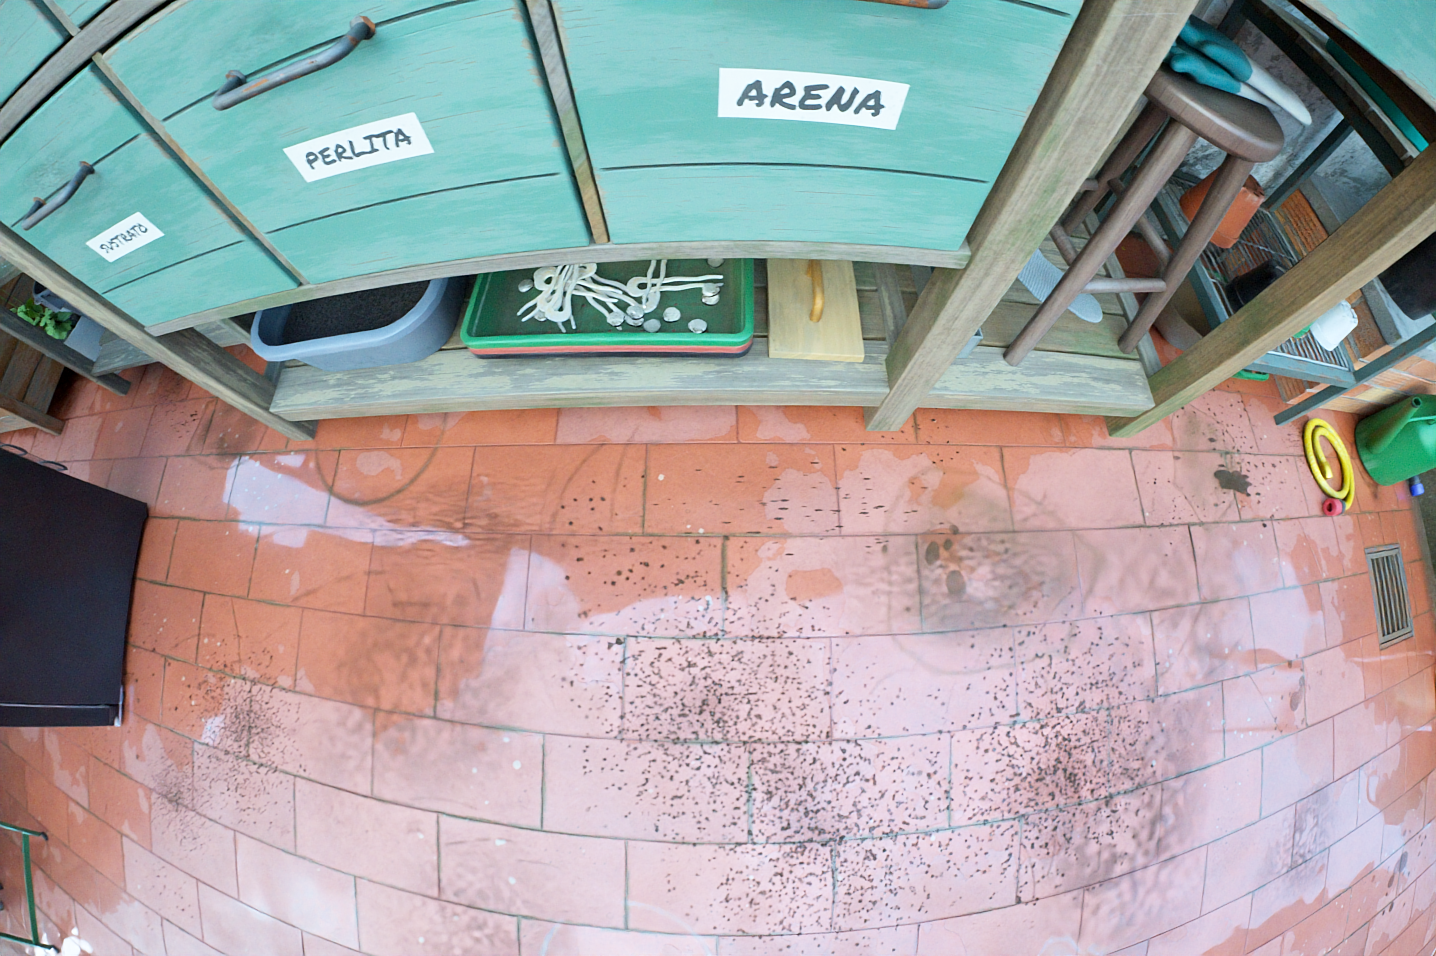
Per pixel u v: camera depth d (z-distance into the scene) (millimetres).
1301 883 422
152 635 709
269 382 696
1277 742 532
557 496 757
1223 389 757
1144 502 699
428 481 777
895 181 326
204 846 578
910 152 299
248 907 545
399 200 338
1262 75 241
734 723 642
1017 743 603
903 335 583
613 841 598
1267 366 533
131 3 129
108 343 816
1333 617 583
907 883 553
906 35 217
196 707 664
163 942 497
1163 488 704
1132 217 402
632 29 226
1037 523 702
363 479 786
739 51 239
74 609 583
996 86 237
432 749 644
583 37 229
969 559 693
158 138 228
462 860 590
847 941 531
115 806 589
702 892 569
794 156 313
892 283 698
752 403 698
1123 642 632
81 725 546
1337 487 666
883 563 700
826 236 388
